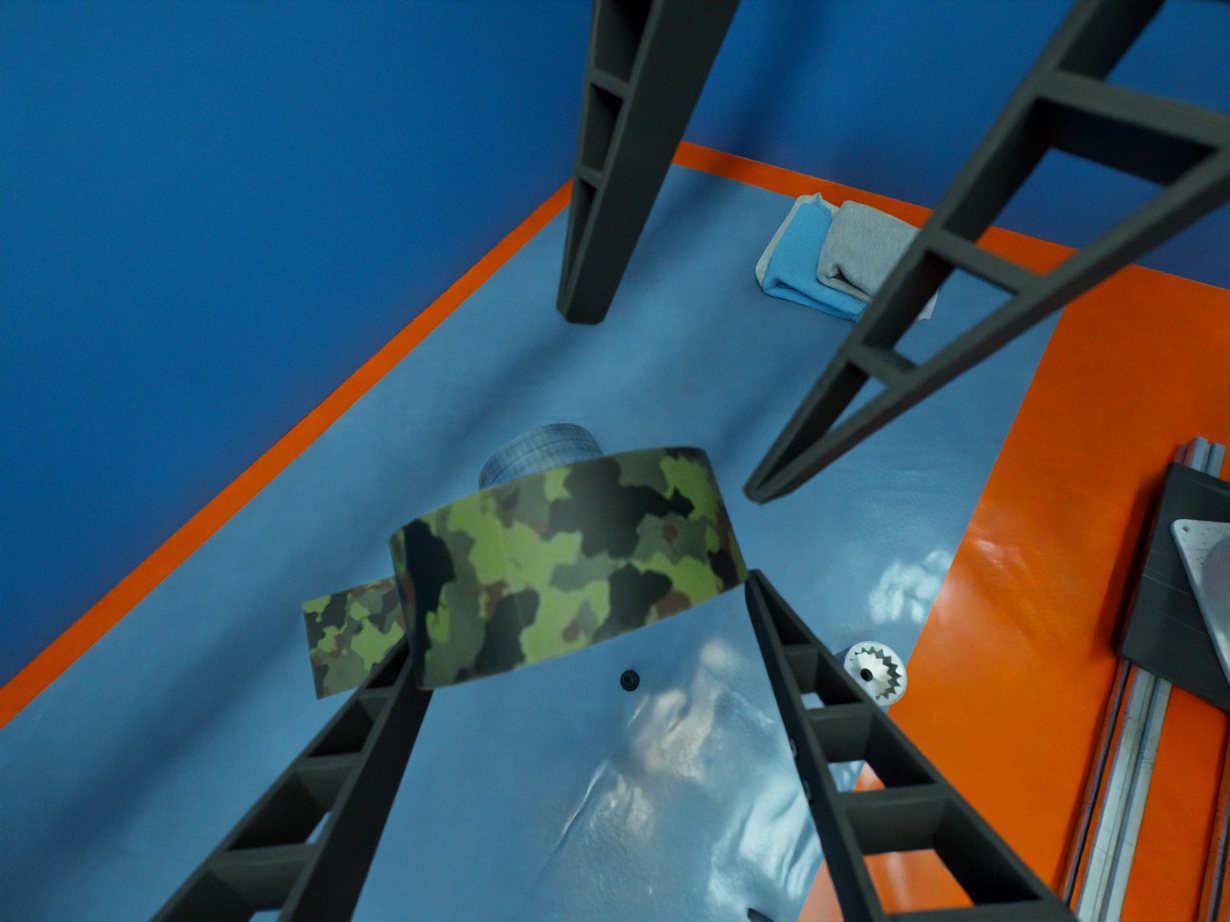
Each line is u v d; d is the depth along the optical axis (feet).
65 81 1.026
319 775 0.317
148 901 1.145
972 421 1.500
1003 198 0.205
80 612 1.509
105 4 1.022
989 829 0.242
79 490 1.365
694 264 1.964
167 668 1.407
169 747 1.302
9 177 1.025
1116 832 0.979
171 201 1.242
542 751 1.202
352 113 1.476
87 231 1.150
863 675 1.203
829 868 0.275
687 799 1.123
